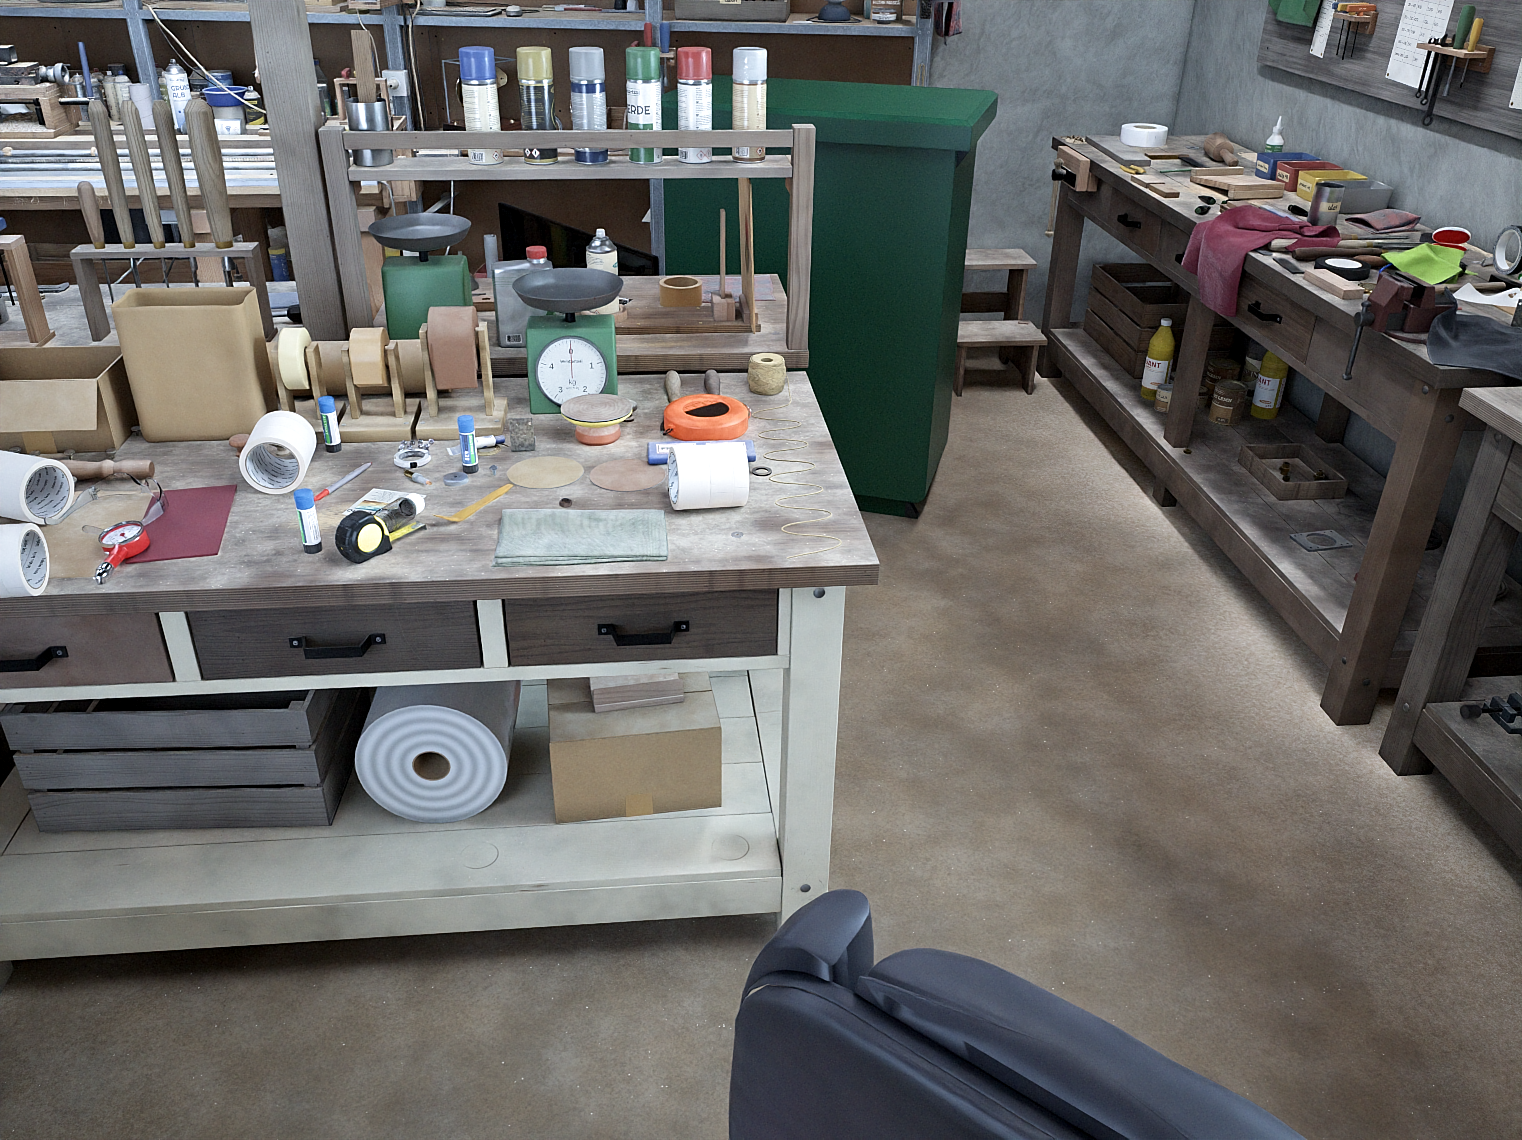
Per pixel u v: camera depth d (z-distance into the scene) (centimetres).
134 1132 187.1
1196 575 341.5
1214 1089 65.7
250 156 420.7
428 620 179.3
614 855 212.6
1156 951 221.4
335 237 227.8
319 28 486.5
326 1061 198.7
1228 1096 65.3
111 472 196.4
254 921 204.5
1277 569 305.5
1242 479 349.9
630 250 403.9
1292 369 402.0
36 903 201.1
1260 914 229.6
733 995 211.4
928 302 333.5
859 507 373.0
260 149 419.9
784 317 265.7
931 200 320.5
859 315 340.9
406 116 459.7
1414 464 249.5
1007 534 361.4
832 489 198.4
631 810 220.7
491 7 474.9
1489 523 235.4
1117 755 270.8
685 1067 198.6
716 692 255.4
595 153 227.9
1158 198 356.9
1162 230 363.8
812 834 206.6
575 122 226.0
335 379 225.7
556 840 215.7
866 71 478.8
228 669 180.1
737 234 340.1
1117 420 402.9
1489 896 234.5
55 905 200.7
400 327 246.8
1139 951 221.3
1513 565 303.7
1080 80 477.2
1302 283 283.0
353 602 171.9
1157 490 380.8
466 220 247.8
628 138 224.2
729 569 175.2
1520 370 234.9
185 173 399.8
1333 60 367.2
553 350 220.7
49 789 211.9
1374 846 246.3
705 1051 201.3
